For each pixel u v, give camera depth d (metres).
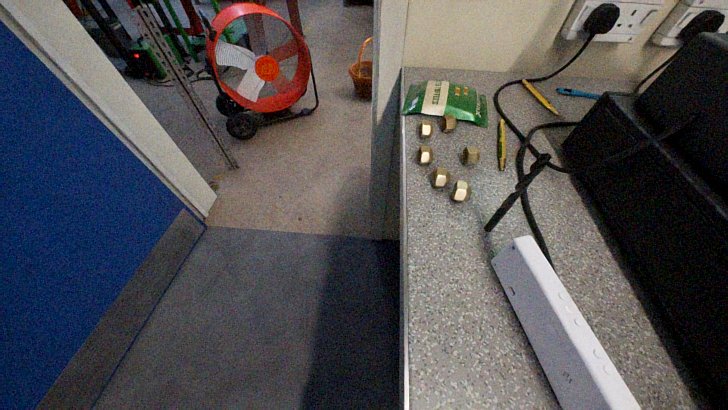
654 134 0.277
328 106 2.160
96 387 0.906
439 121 0.460
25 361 0.705
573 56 0.568
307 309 1.138
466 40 0.560
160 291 1.135
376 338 1.070
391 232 1.303
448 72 0.580
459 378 0.221
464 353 0.233
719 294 0.208
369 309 1.143
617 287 0.274
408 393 0.216
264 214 1.455
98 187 0.840
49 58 0.714
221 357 1.016
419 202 0.343
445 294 0.267
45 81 0.678
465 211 0.335
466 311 0.256
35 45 0.682
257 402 0.930
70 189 0.765
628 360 0.231
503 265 0.262
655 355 0.234
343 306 1.149
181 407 0.916
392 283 1.219
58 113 0.714
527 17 0.516
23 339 0.696
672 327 0.240
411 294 0.266
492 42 0.559
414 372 0.223
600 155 0.336
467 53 0.581
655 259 0.260
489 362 0.229
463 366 0.227
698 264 0.224
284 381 0.972
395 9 0.513
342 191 1.573
